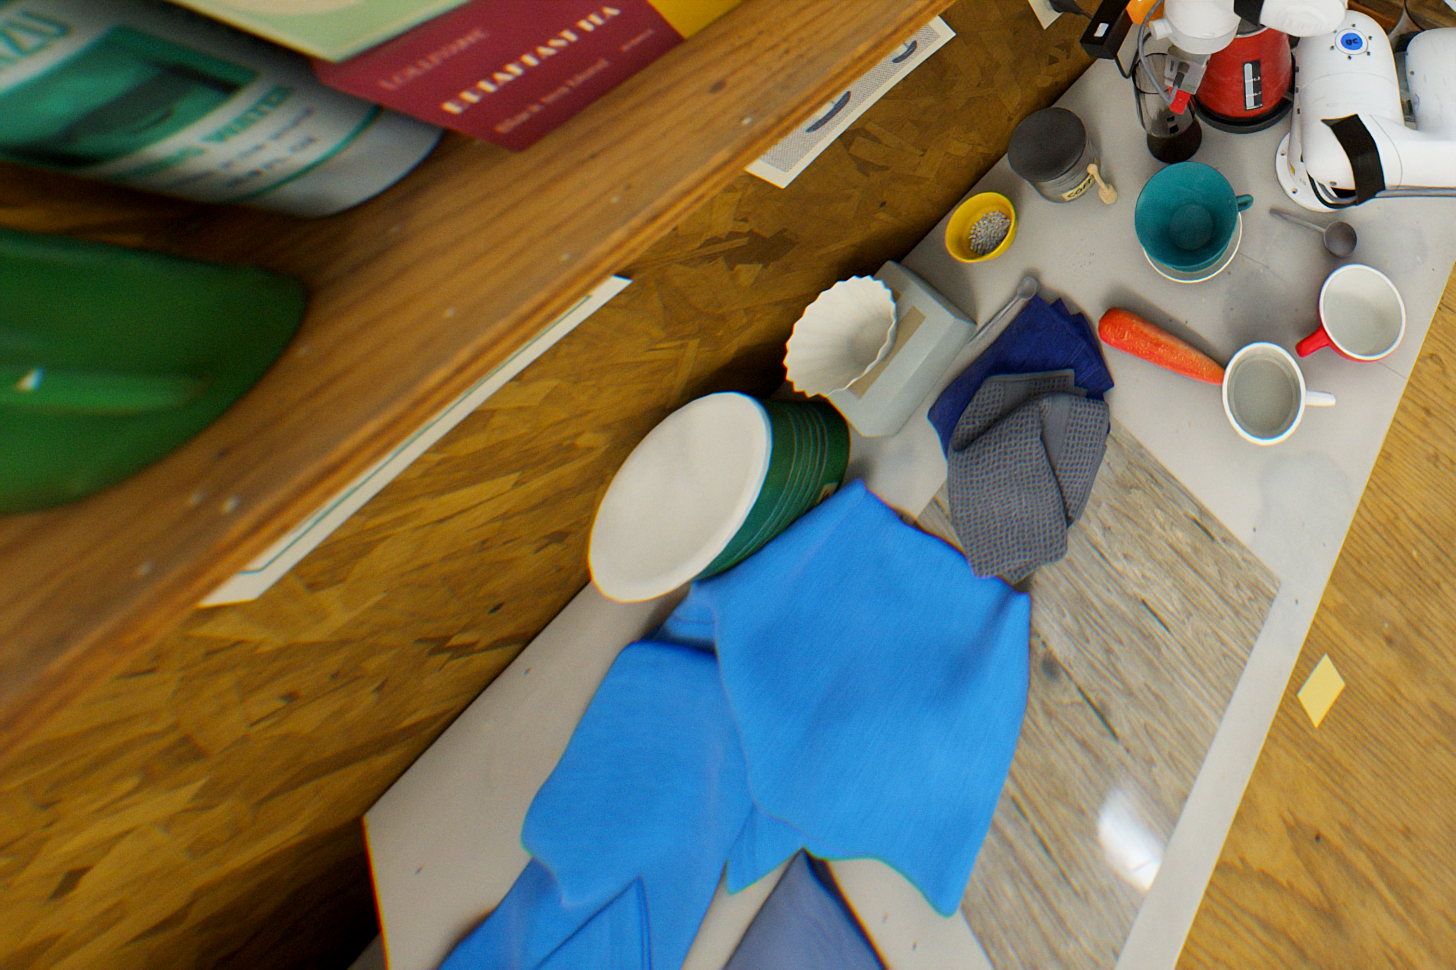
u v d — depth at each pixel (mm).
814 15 324
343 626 384
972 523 495
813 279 600
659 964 390
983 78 687
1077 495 530
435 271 240
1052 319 620
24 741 170
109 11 200
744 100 289
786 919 394
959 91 662
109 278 190
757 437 481
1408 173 445
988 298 662
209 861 378
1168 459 557
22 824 302
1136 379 602
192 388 185
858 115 553
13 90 185
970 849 405
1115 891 402
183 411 199
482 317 227
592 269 243
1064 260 685
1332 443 558
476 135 259
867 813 417
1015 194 743
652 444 482
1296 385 564
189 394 184
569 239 246
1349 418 571
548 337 409
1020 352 596
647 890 410
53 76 189
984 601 495
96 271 189
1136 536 521
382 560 386
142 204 253
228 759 363
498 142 267
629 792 427
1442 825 918
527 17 258
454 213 257
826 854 407
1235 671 465
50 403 163
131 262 198
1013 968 385
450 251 245
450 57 243
